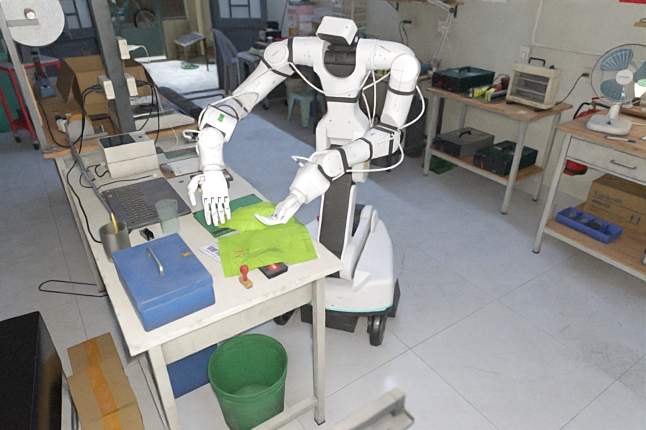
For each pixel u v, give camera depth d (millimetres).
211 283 1095
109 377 1560
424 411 1711
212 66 7261
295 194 1399
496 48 3189
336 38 1500
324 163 1420
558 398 1760
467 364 1909
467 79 3068
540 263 2540
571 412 1705
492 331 2077
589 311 2193
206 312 1106
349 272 1829
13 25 1685
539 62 2955
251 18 5453
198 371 1768
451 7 3145
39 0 1745
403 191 3332
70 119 1974
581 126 2233
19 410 1185
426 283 2386
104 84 1800
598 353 1960
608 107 2578
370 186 3407
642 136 2105
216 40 5585
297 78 4769
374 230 2140
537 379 1839
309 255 1312
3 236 2805
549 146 2978
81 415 1430
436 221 2950
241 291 1176
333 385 1817
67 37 4626
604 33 2585
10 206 3147
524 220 2958
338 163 1452
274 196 3268
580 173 2797
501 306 2227
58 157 1945
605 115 2277
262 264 1248
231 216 1462
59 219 2986
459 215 3018
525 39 2991
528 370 1880
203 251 1330
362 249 2046
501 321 2135
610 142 2064
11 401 1209
